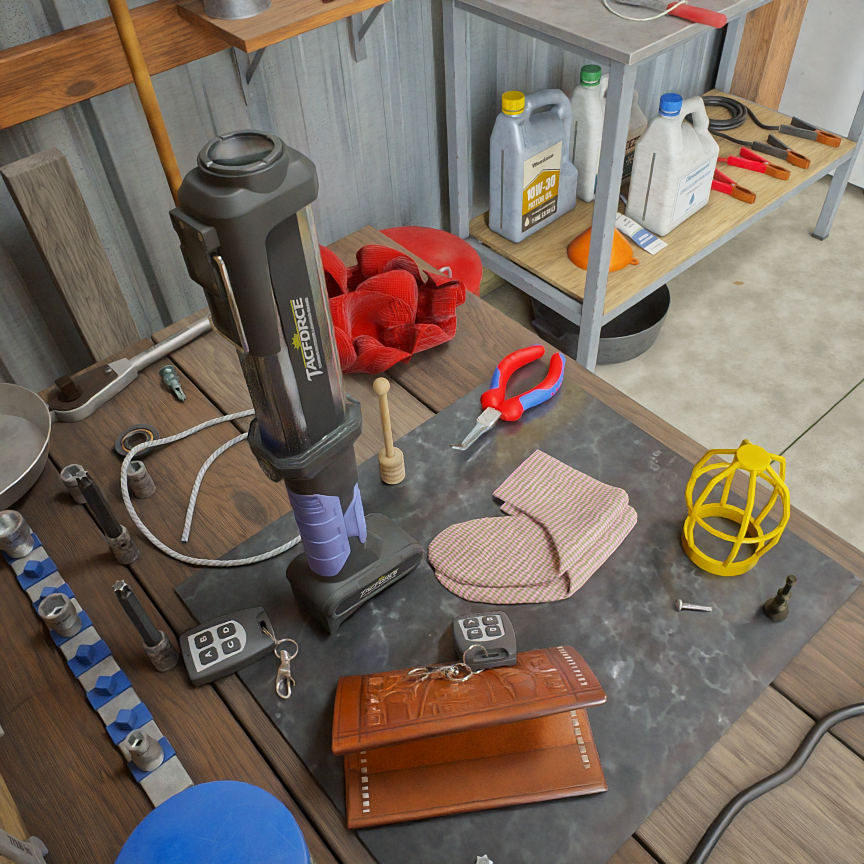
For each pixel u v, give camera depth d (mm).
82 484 554
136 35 1153
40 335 1429
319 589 547
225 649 550
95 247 1293
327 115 1573
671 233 1833
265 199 334
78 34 1169
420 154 1793
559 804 486
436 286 789
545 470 652
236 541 631
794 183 1949
